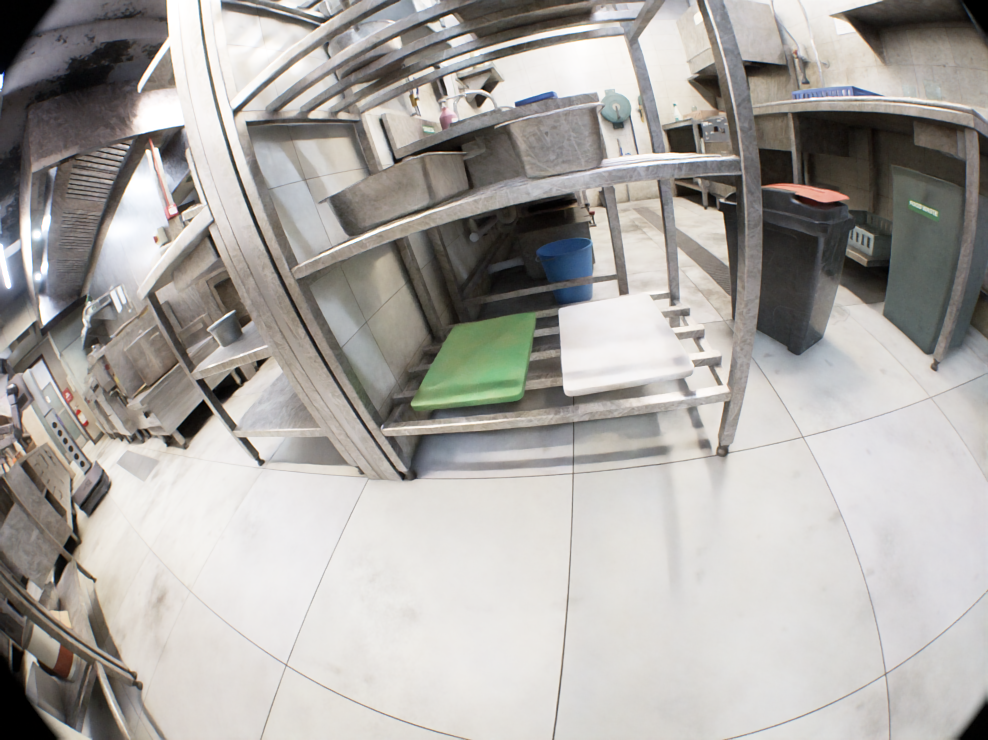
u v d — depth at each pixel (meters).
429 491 0.822
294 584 0.630
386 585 0.610
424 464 0.910
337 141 0.707
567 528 0.641
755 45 1.111
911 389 0.499
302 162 0.592
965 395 0.338
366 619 0.541
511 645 0.460
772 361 0.832
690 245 1.818
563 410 0.653
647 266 1.668
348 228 0.592
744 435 0.675
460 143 1.126
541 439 0.877
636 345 0.732
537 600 0.526
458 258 1.508
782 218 0.654
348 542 0.727
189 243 0.519
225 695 0.328
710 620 0.390
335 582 0.629
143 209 1.232
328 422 0.776
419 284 1.055
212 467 1.181
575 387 0.672
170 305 1.717
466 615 0.527
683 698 0.295
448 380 0.825
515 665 0.426
